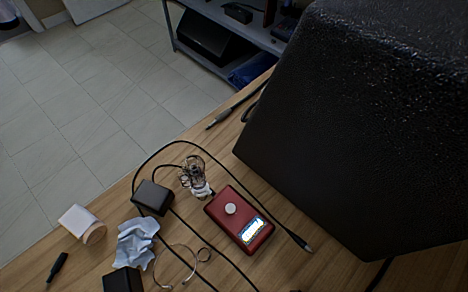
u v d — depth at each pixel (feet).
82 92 5.776
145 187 1.240
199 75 6.072
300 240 1.169
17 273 1.130
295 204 1.223
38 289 1.095
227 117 1.628
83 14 7.171
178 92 5.758
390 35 0.474
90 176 4.581
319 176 0.914
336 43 0.539
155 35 6.995
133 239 1.170
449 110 0.462
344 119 0.658
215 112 1.652
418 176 0.603
